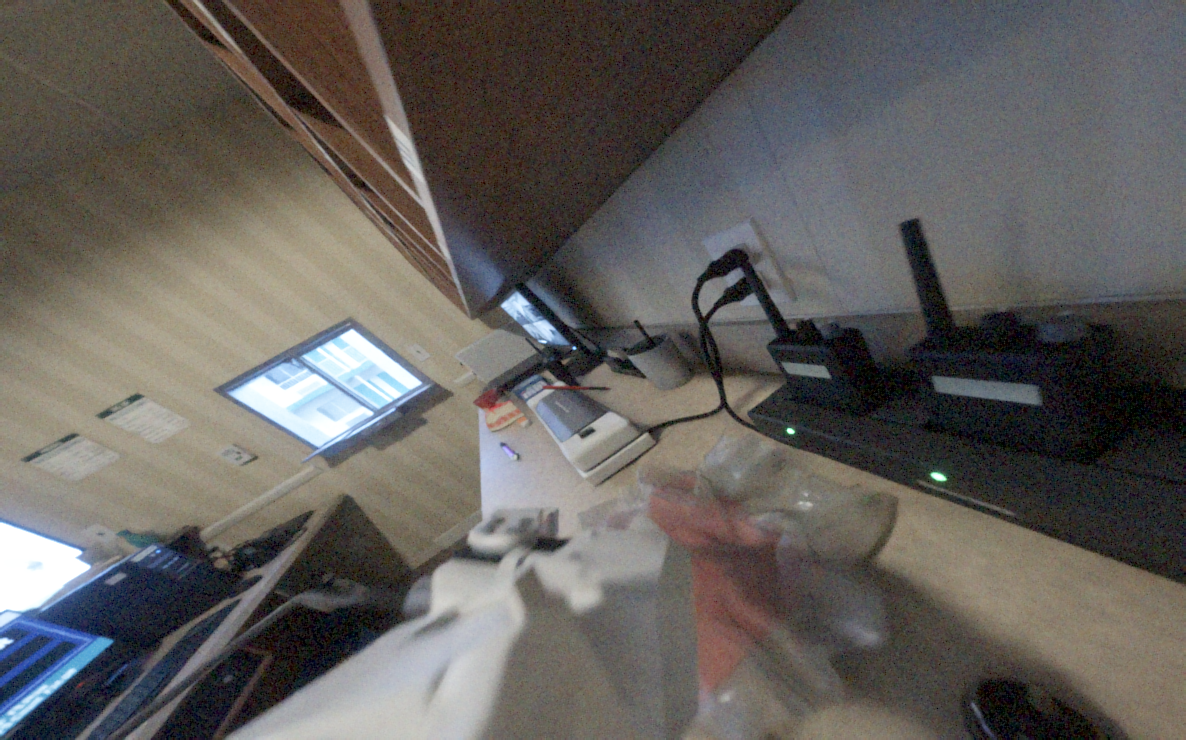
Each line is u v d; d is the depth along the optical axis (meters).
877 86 0.172
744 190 0.272
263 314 1.415
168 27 0.952
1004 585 0.160
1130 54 0.121
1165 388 0.171
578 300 0.834
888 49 0.160
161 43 0.976
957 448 0.188
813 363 0.241
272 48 0.150
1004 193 0.170
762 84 0.207
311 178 1.359
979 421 0.180
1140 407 0.164
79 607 0.994
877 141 0.189
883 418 0.231
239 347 1.415
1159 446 0.145
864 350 0.227
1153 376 0.170
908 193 0.198
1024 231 0.175
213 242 1.311
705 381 0.496
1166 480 0.137
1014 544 0.171
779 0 0.154
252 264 1.364
